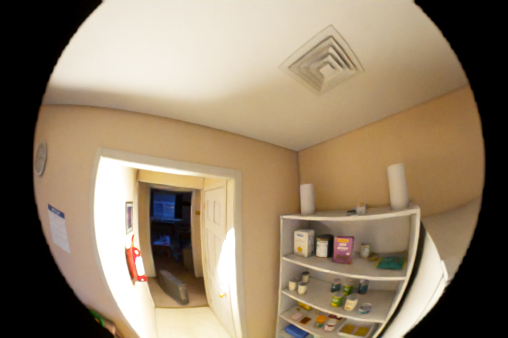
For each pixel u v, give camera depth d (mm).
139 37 219
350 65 402
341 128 954
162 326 497
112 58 229
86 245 237
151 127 711
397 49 218
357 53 340
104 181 514
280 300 776
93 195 383
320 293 669
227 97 674
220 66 474
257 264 898
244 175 1036
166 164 725
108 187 590
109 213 571
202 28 286
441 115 275
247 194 1011
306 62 448
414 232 293
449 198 212
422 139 451
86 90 269
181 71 462
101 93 372
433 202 333
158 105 652
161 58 363
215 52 401
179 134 820
